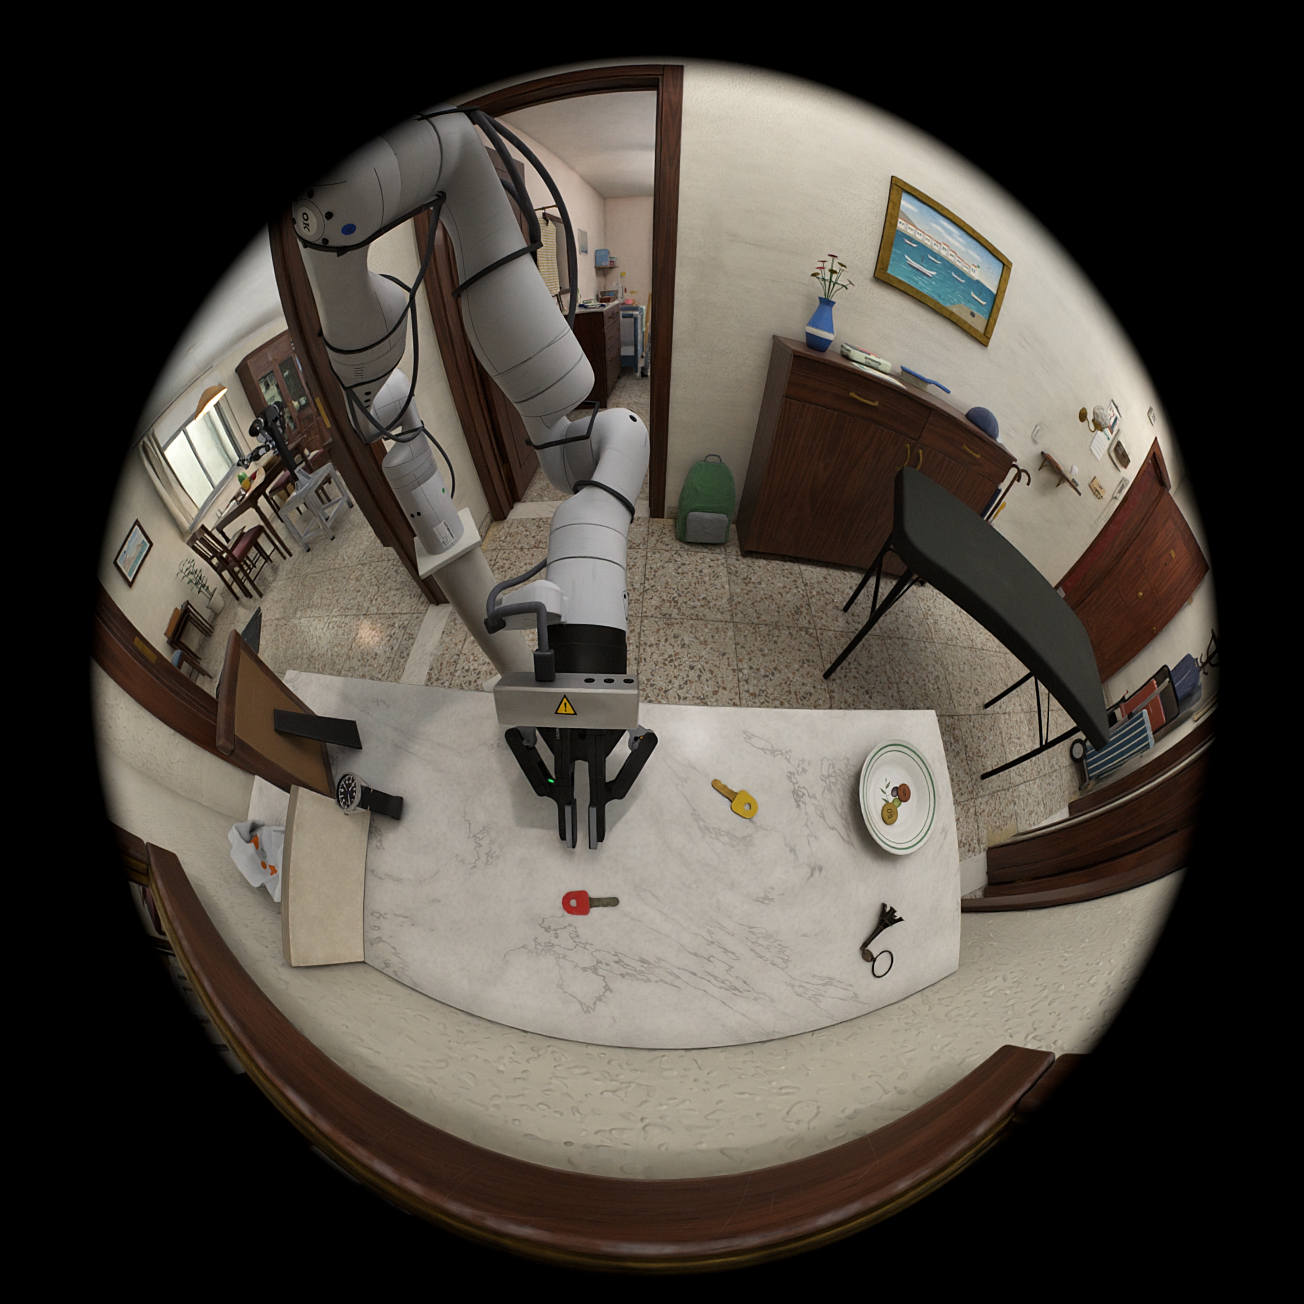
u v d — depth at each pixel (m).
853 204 0.306
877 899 0.252
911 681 1.280
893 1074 0.089
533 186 0.718
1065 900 0.149
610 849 0.284
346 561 1.625
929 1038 0.109
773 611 1.431
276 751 0.188
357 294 0.077
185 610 0.963
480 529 1.585
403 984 0.195
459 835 0.279
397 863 0.256
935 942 0.215
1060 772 0.989
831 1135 0.056
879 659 1.330
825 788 0.311
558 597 0.201
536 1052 0.164
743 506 1.523
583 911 0.254
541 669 0.191
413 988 0.193
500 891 0.258
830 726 0.343
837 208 0.348
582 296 2.361
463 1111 0.069
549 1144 0.064
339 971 0.150
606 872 0.274
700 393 1.130
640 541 1.617
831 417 0.918
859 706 1.222
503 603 0.216
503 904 0.252
